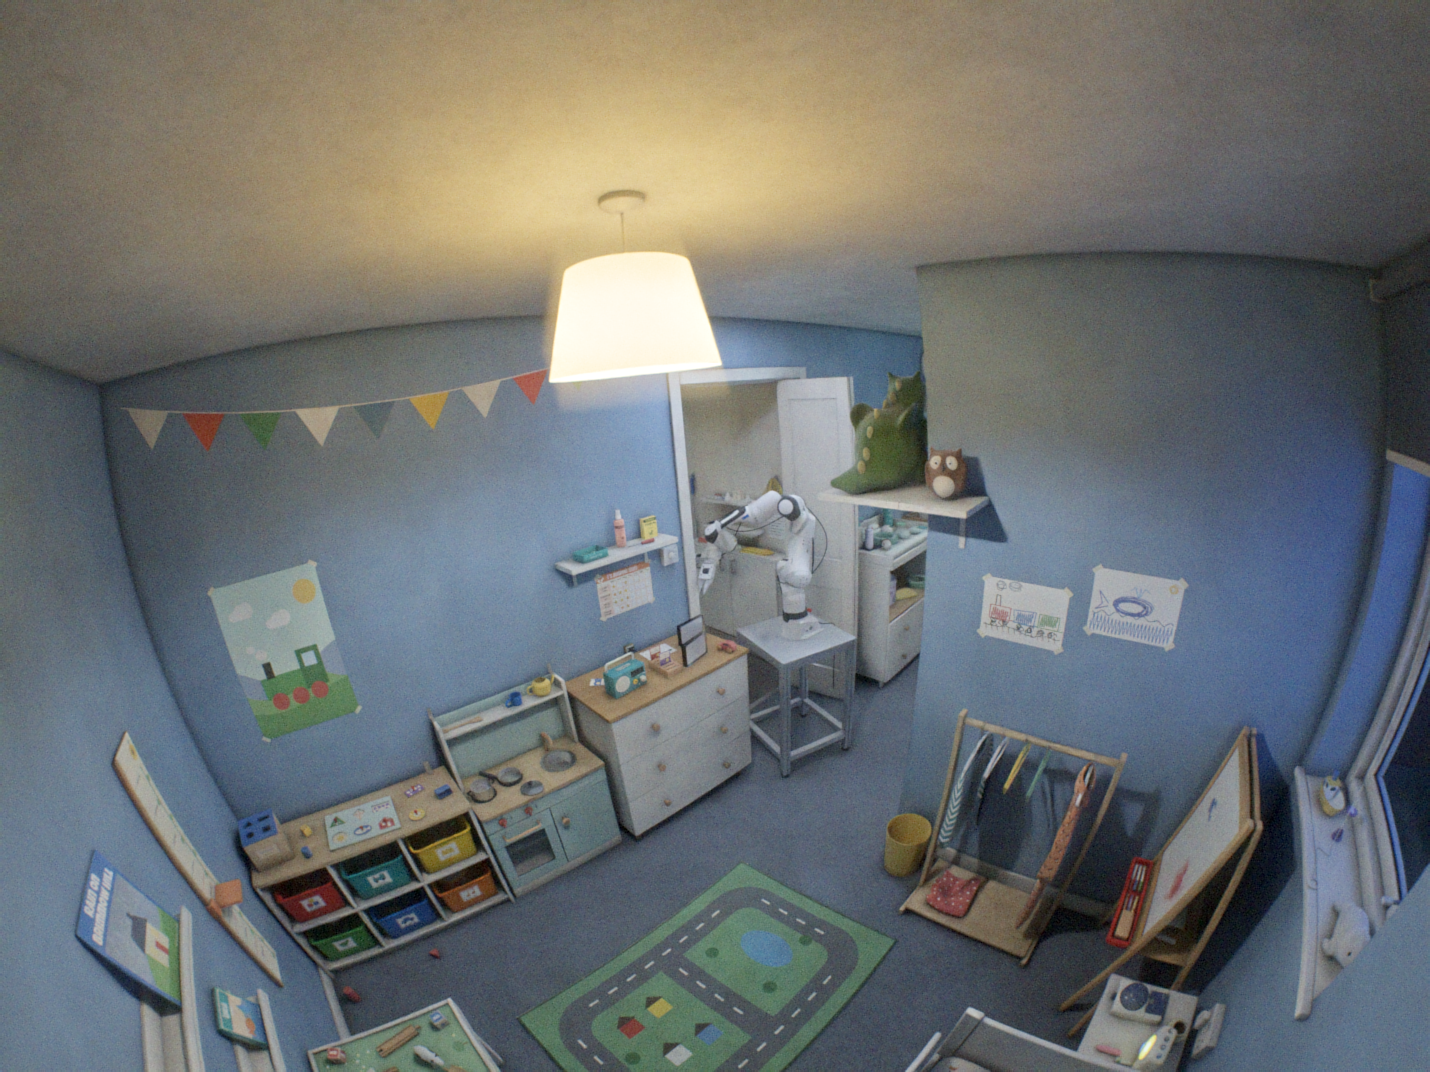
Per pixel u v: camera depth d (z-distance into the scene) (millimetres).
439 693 1908
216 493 1270
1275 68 154
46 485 572
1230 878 650
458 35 307
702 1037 1205
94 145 179
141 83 158
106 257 374
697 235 1138
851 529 2946
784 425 3078
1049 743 1277
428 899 1722
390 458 1696
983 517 1542
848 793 2415
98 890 337
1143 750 1192
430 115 437
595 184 761
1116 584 1235
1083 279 1114
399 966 1395
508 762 2098
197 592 1241
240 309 888
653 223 1017
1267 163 328
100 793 509
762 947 1583
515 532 2073
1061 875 1430
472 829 1828
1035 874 1520
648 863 2086
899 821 1934
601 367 783
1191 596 1051
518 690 2125
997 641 1575
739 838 2207
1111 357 1119
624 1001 1364
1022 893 1508
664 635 2670
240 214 485
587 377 1024
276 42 216
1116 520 1209
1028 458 1387
